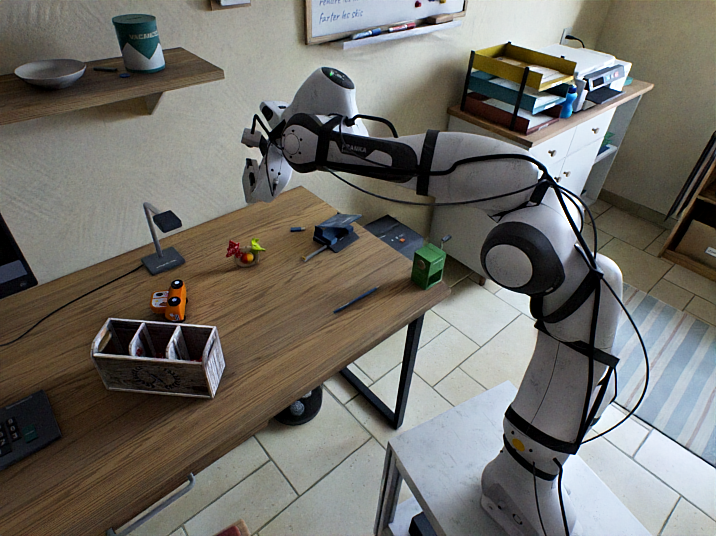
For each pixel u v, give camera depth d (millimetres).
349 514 1527
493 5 1977
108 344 989
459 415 1167
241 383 1035
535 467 863
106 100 944
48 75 973
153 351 1035
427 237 2612
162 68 1057
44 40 1011
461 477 1045
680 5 2438
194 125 1343
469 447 1101
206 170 1445
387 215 2094
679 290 2473
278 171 910
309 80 832
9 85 945
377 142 706
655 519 1556
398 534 1348
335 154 741
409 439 1111
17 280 1062
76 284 1258
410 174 701
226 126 1414
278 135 890
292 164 789
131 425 946
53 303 1199
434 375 1974
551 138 1964
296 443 1710
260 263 1359
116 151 1232
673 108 2647
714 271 2502
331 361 1094
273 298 1248
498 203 672
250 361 1083
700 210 2729
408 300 1265
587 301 650
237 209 1604
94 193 1249
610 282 641
